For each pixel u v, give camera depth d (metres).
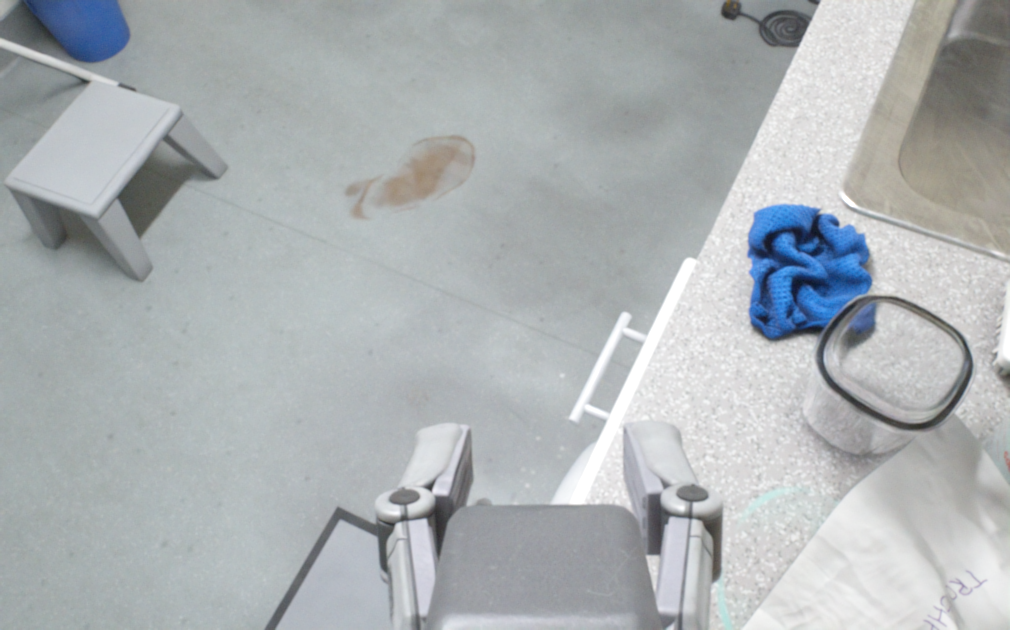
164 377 1.758
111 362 1.783
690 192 1.923
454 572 0.086
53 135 1.812
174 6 2.330
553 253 1.860
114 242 1.775
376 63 2.183
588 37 2.188
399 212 1.940
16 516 1.625
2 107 2.172
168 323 1.823
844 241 0.731
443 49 2.195
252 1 2.324
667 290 1.796
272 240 1.919
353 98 2.126
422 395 1.702
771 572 0.617
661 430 0.192
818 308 0.700
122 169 1.756
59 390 1.756
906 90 0.836
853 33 0.882
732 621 0.602
